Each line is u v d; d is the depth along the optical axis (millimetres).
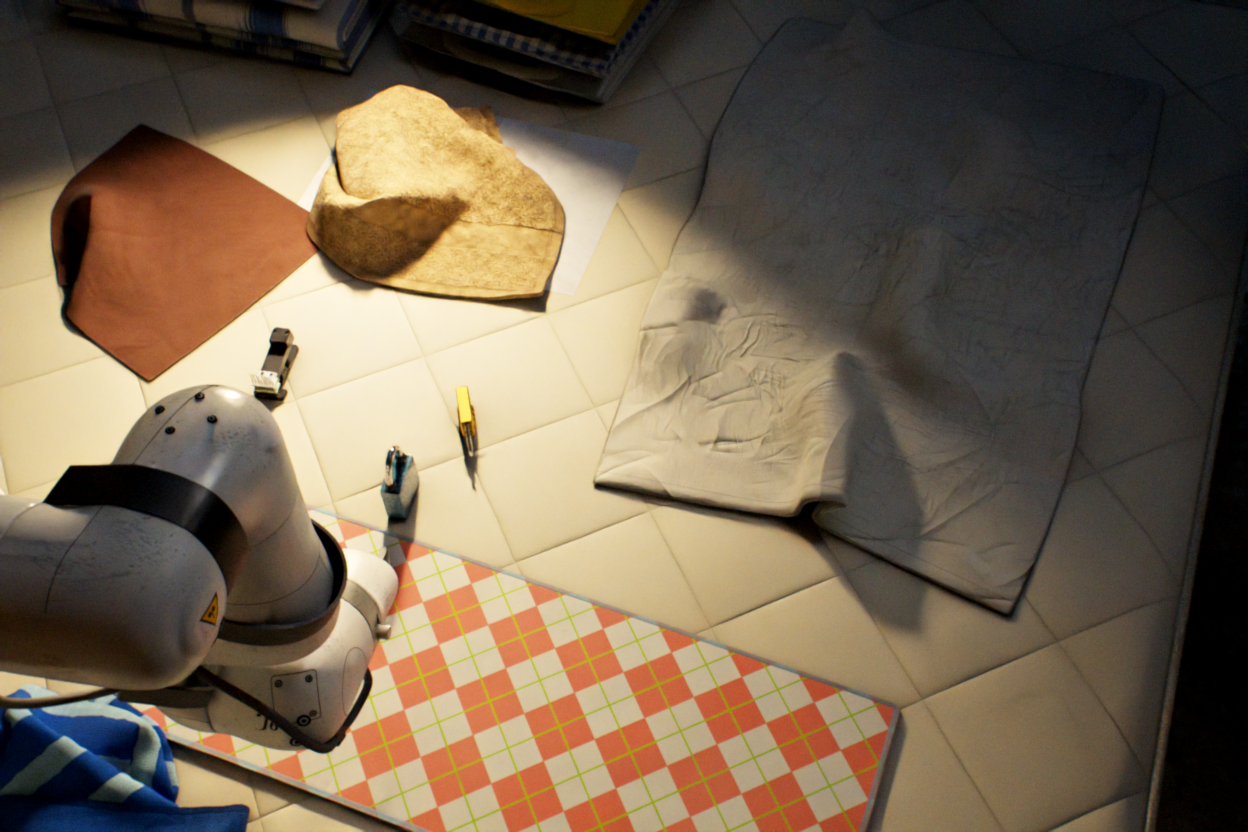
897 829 941
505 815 946
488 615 1038
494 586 1053
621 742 975
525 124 1375
